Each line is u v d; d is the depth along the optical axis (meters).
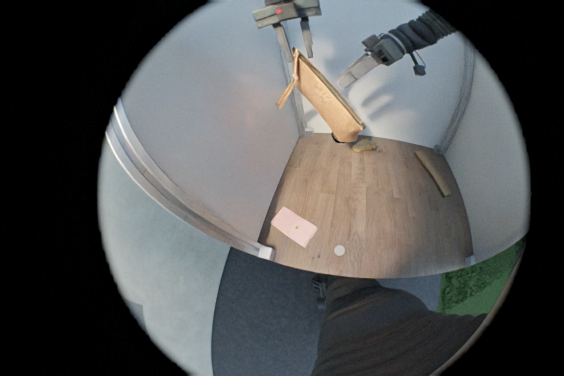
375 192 0.474
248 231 0.376
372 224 0.411
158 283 0.319
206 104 0.170
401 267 0.319
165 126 0.100
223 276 1.046
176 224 0.609
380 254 0.355
